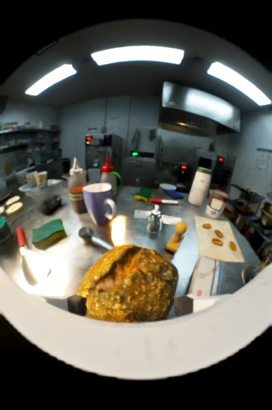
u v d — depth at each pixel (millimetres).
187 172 2343
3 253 94
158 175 2815
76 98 1711
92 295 88
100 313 68
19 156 1306
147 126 2304
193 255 231
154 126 2289
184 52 358
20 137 1172
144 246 257
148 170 2001
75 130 2400
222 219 393
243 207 1426
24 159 1526
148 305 81
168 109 1848
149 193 519
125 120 2267
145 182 2107
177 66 711
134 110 2135
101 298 79
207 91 1151
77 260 188
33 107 1101
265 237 652
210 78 734
